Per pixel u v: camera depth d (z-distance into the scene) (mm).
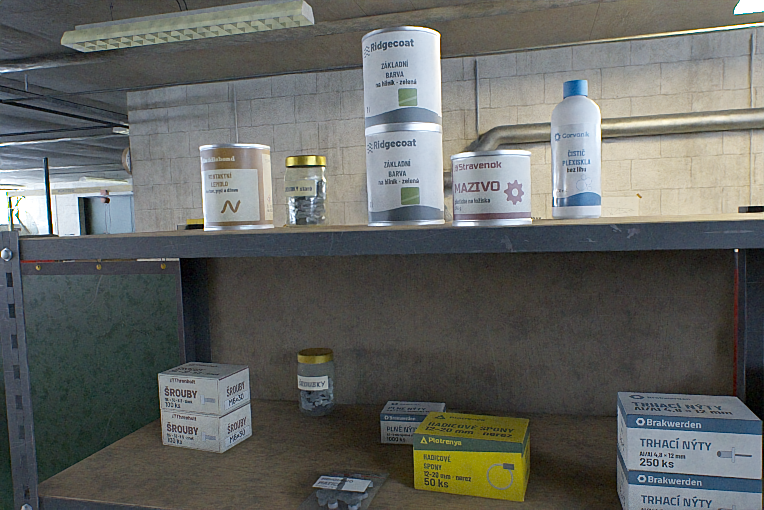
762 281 893
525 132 4877
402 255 1032
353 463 810
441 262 1016
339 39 4502
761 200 4668
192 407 874
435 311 1025
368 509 682
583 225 557
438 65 820
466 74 5158
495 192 603
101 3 3605
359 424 962
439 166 824
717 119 4518
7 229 18131
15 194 15737
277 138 5643
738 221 525
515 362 997
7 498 1771
